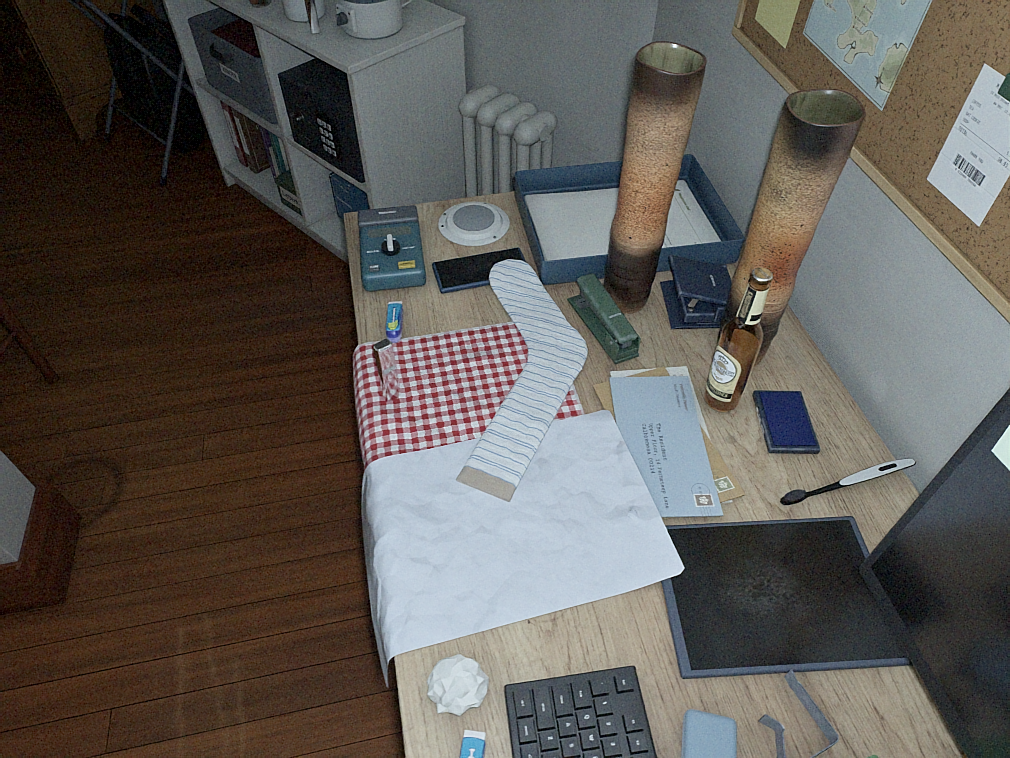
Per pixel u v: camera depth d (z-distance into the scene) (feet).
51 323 6.994
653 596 2.605
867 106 2.857
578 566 2.675
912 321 2.869
